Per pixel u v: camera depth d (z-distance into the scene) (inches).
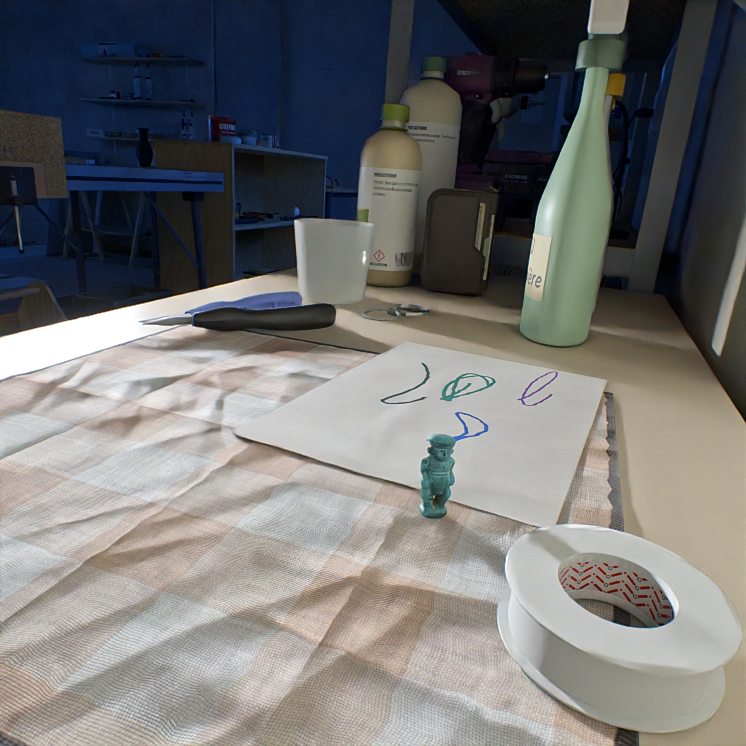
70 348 14.91
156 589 6.65
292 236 129.06
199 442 10.26
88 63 216.26
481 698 5.54
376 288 26.16
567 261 17.46
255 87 194.22
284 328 17.66
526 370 15.76
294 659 5.81
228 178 92.42
